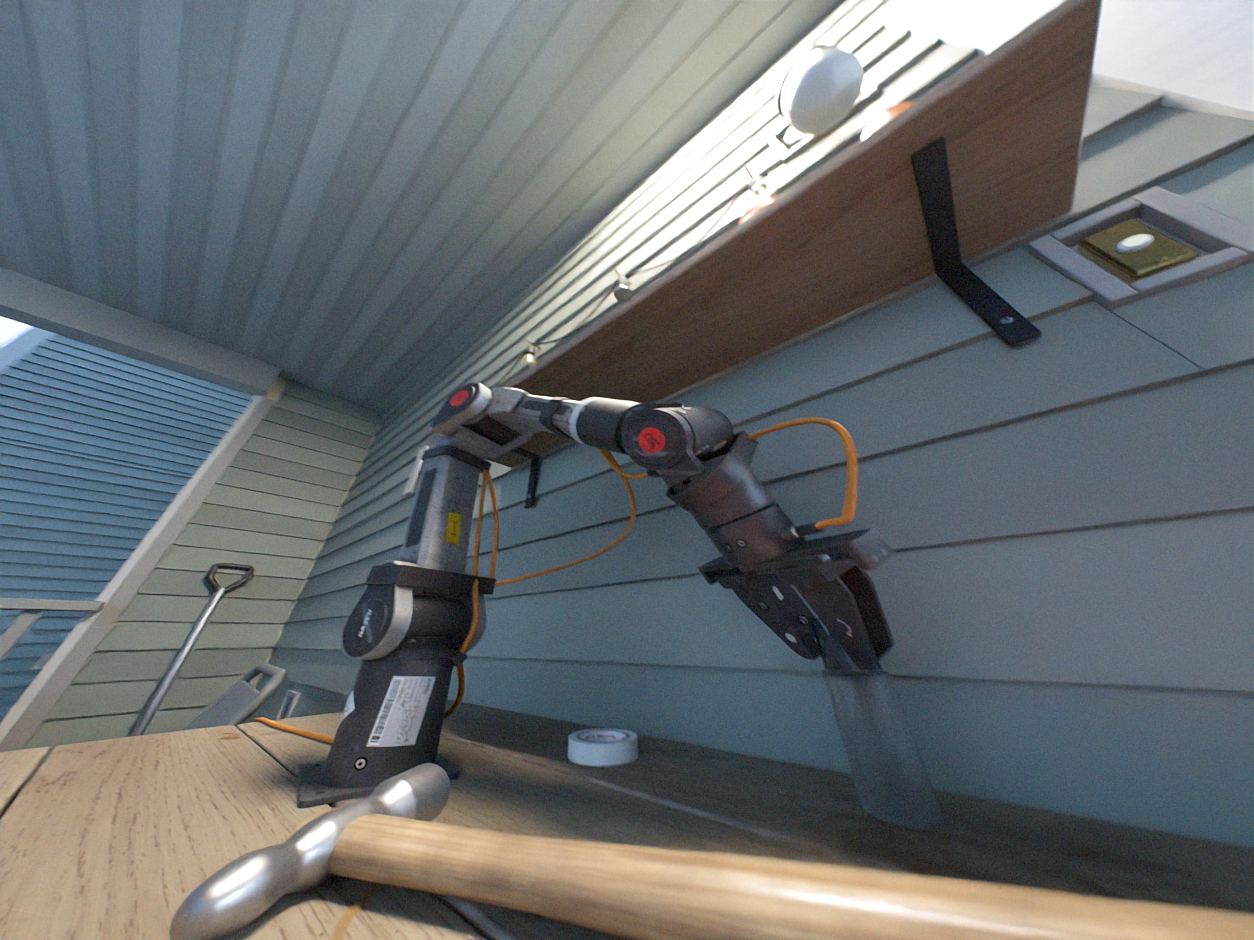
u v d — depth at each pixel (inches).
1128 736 8.34
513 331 52.59
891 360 15.34
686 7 32.90
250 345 70.20
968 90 10.37
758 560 9.62
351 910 5.24
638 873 4.71
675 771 10.58
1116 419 10.64
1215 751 7.63
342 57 35.54
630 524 18.13
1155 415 10.18
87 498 126.91
